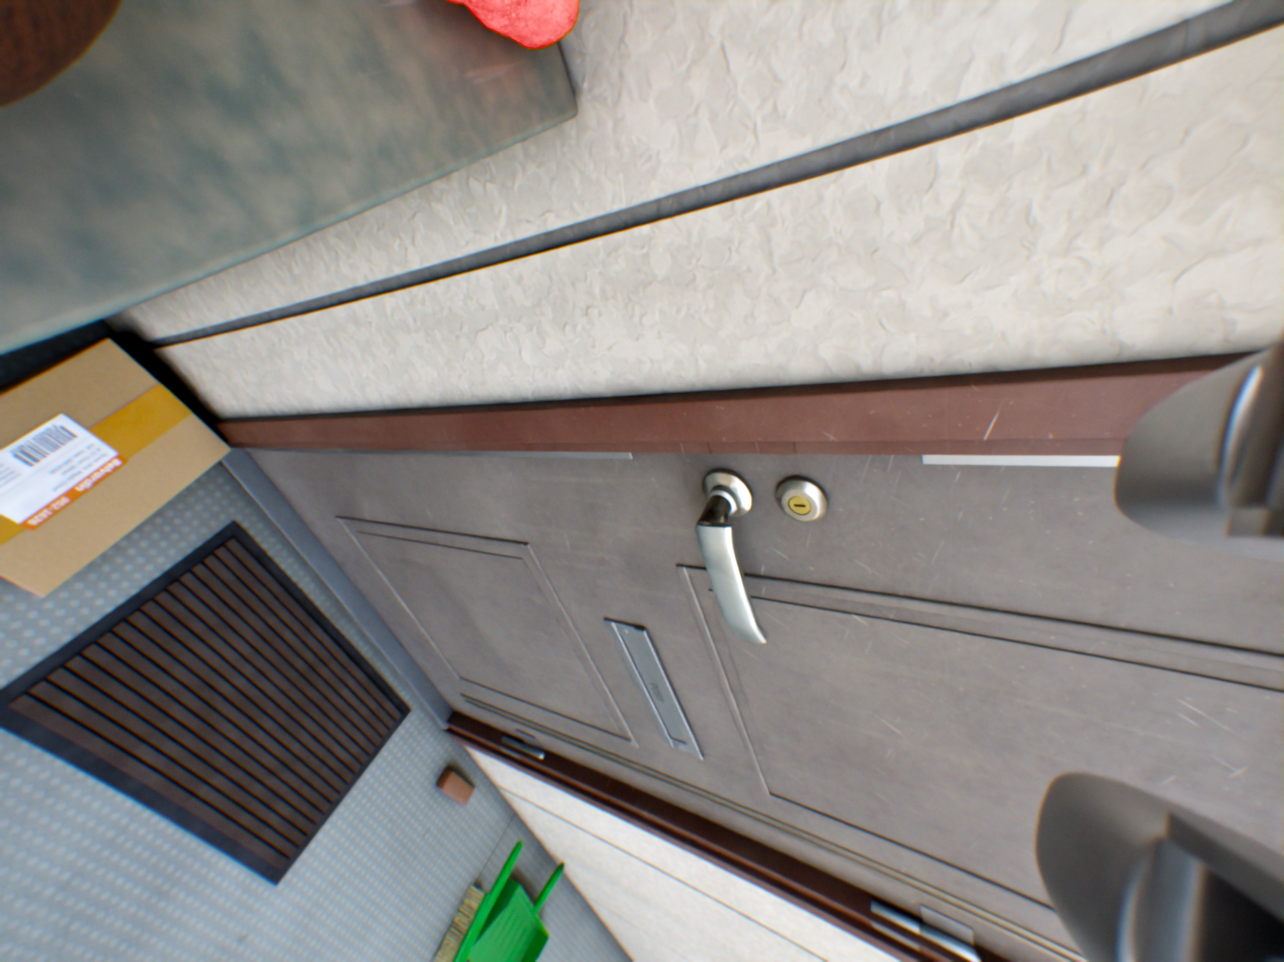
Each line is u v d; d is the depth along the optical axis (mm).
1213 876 65
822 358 348
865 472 410
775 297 339
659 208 349
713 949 1388
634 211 359
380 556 989
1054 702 450
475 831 1476
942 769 569
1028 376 291
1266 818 423
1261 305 246
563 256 397
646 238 358
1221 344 258
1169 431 83
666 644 694
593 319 417
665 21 284
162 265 171
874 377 339
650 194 339
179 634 948
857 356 336
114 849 911
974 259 280
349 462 826
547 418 487
